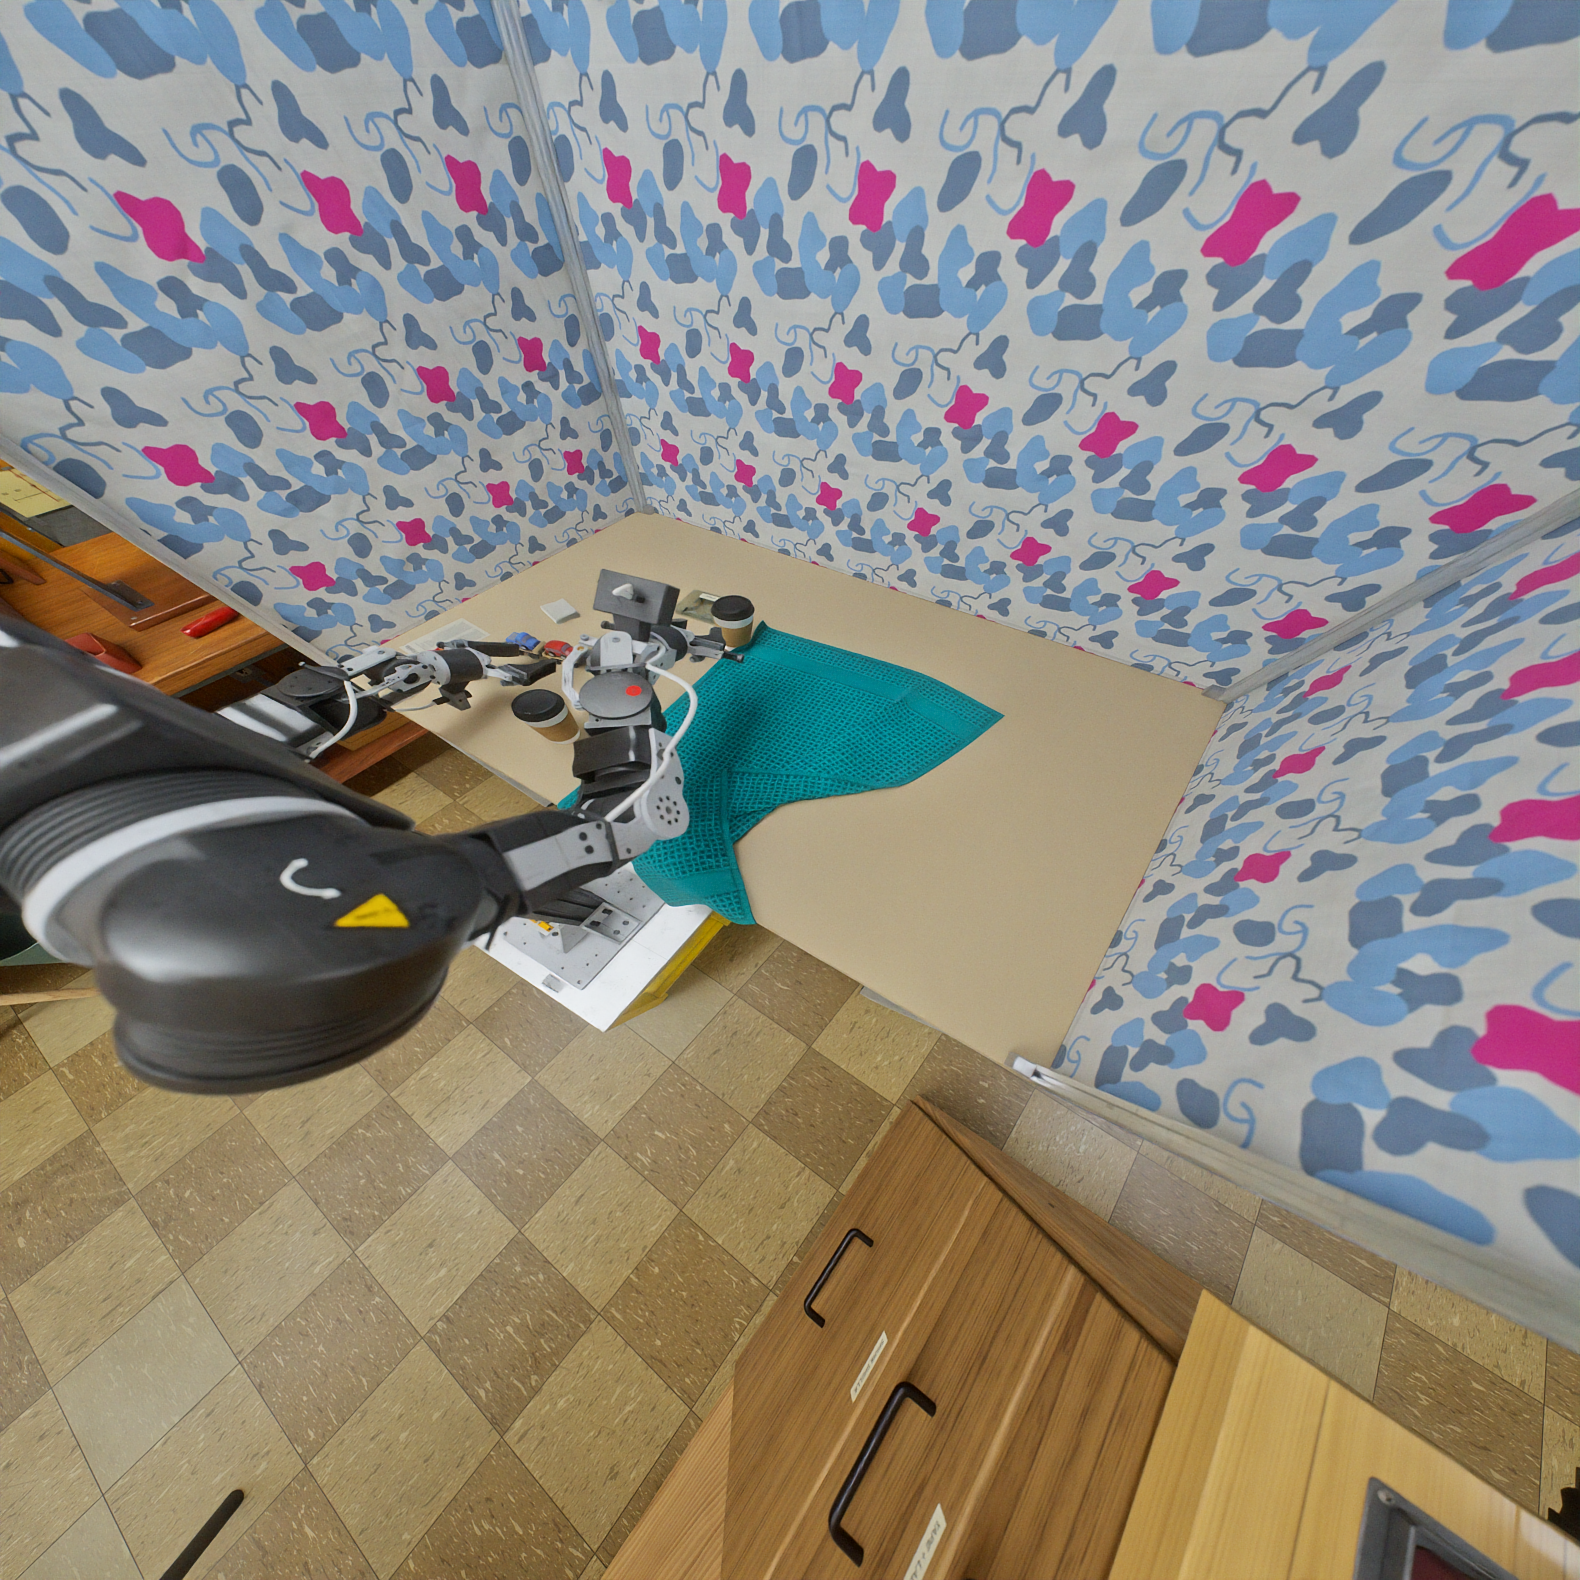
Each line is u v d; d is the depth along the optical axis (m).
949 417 0.603
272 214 0.470
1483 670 0.378
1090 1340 0.394
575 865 0.283
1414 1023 0.254
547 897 0.264
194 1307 0.898
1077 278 0.452
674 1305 0.892
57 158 0.381
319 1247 0.941
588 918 0.777
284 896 0.162
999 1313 0.475
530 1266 0.923
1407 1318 0.871
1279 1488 0.268
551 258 0.654
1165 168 0.380
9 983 1.221
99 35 0.364
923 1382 0.485
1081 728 0.699
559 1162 1.009
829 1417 0.546
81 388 0.454
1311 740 0.494
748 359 0.668
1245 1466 0.272
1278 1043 0.304
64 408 0.454
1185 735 0.689
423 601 0.825
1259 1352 0.296
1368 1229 0.200
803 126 0.459
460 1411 0.825
